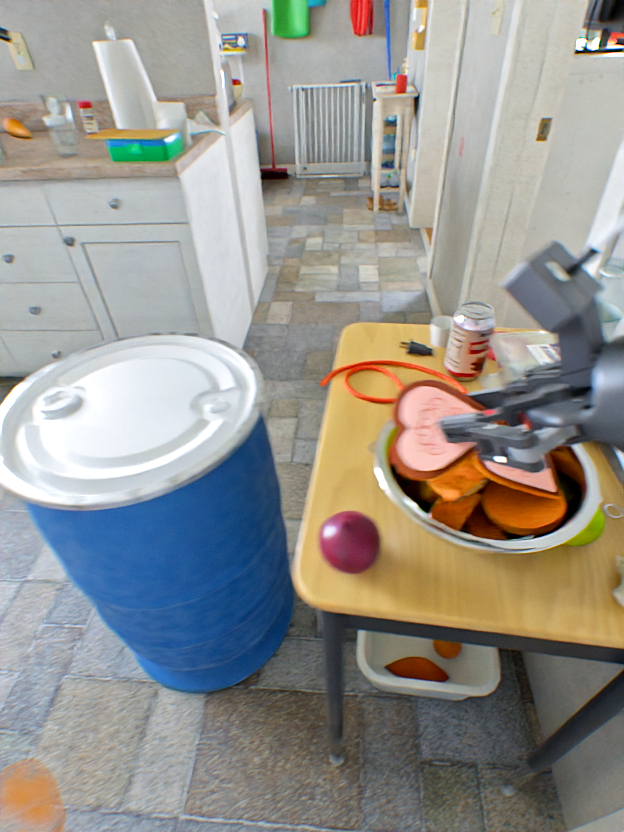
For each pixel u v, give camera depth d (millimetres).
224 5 3899
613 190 761
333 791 977
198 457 708
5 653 1222
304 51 4069
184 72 1797
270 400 1976
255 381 821
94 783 1005
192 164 1554
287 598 1264
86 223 1575
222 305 1940
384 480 496
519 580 506
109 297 1762
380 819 941
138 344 953
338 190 4242
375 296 2650
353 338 892
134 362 894
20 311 1831
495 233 1590
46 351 1957
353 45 4018
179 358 910
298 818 947
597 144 1460
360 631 1078
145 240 1601
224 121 1927
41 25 1730
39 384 856
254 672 1155
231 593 890
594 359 273
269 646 1176
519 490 506
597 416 260
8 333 1907
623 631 461
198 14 1678
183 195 1491
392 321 2431
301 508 1539
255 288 2597
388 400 736
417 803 957
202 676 1111
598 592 492
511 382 358
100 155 1532
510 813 939
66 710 1114
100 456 703
